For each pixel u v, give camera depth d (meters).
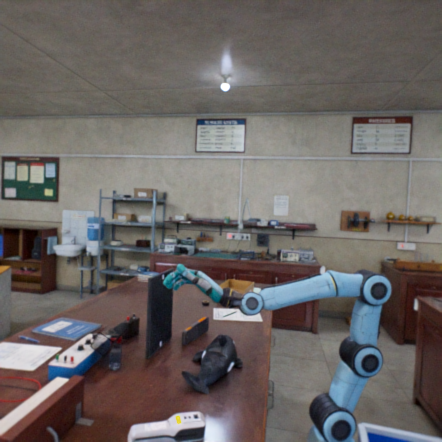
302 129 4.878
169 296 1.661
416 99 4.133
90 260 5.617
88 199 5.593
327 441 1.123
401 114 4.612
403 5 2.274
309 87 3.870
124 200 5.465
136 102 4.722
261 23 2.565
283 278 4.255
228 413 1.102
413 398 2.769
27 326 4.068
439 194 4.546
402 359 3.577
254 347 1.629
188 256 4.492
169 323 1.680
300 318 4.224
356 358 1.123
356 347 1.141
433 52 2.916
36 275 5.454
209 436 0.988
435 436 2.357
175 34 2.784
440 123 4.520
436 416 2.357
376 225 4.715
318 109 4.705
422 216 4.461
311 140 4.857
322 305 4.890
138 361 1.437
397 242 4.661
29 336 1.649
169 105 4.802
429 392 2.471
